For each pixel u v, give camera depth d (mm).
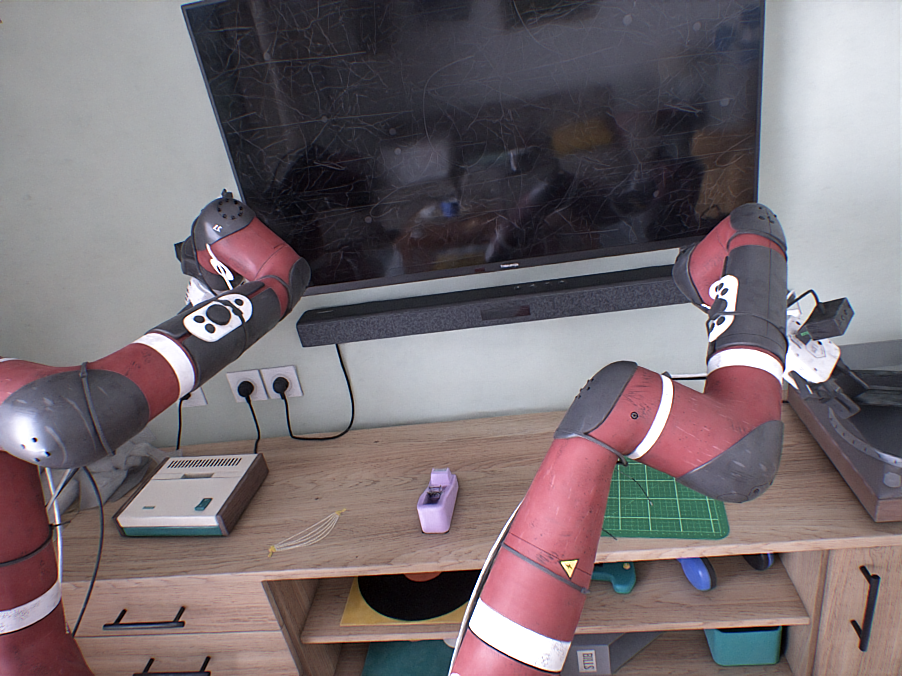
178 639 1261
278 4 1066
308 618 1312
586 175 1147
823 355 999
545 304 1251
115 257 1399
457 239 1224
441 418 1512
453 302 1282
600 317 1355
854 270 1257
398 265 1260
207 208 958
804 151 1165
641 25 1029
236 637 1241
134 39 1187
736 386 739
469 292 1313
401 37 1071
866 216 1207
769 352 765
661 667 1303
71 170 1316
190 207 1329
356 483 1319
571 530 647
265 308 881
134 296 1439
